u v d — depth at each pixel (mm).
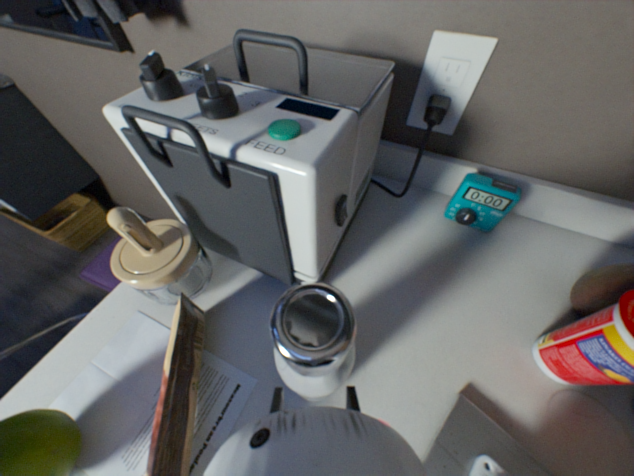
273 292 312
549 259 341
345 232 343
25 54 666
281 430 72
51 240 1345
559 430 230
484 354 269
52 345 1025
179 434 197
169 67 489
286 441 68
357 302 304
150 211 1220
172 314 295
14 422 183
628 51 236
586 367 215
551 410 240
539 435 228
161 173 221
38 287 1180
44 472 176
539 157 334
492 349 272
